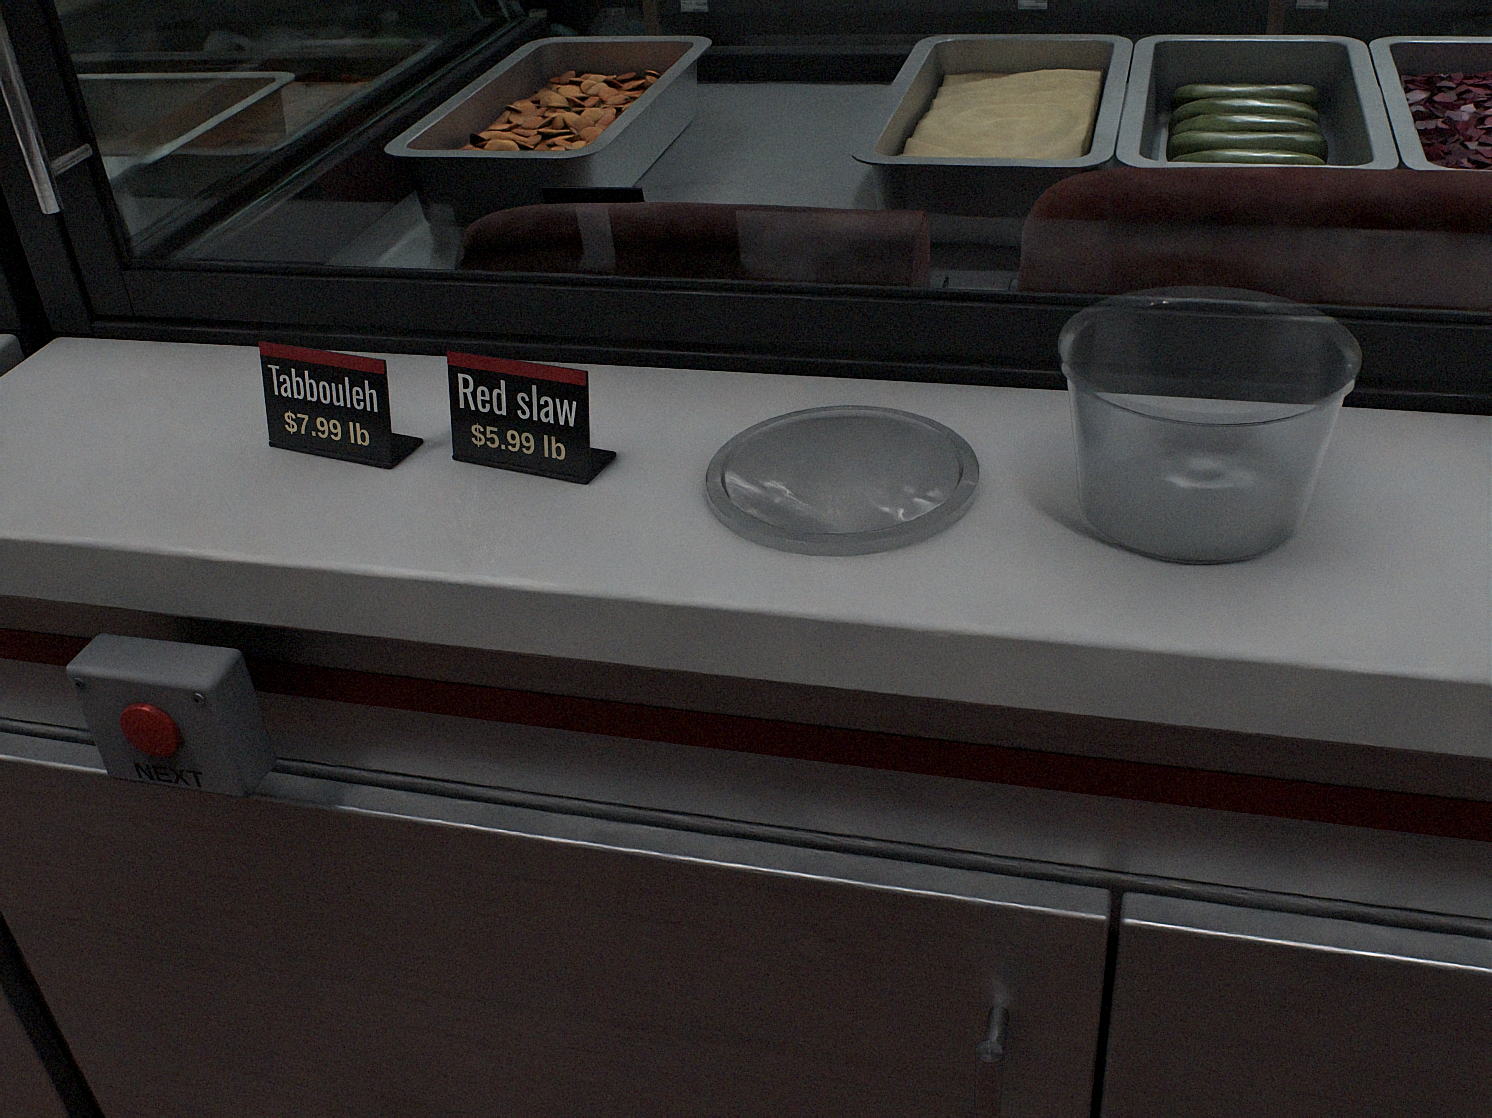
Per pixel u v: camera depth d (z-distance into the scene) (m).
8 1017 0.934
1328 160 1.112
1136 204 0.804
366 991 0.808
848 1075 0.737
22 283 0.877
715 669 0.614
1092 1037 0.675
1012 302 0.714
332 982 0.812
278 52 1.547
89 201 0.819
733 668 0.611
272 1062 0.876
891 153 1.079
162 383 0.806
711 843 0.688
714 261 0.885
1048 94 1.171
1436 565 0.578
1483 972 0.594
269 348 0.713
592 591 0.610
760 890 0.678
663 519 0.650
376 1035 0.830
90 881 0.821
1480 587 0.564
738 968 0.713
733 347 0.770
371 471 0.706
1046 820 0.639
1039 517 0.629
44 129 0.800
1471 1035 0.614
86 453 0.744
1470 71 1.147
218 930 0.814
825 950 0.690
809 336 0.748
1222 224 0.788
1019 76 1.218
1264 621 0.557
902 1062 0.720
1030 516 0.630
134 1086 0.939
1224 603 0.569
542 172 1.081
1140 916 0.632
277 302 0.824
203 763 0.689
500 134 1.185
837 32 3.585
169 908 0.815
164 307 0.847
